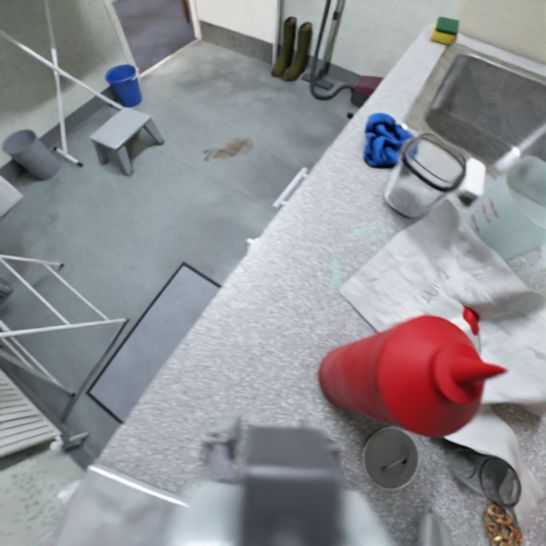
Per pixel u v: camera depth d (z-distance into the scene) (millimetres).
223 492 65
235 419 149
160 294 1287
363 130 497
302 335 346
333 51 1853
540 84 627
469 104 750
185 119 1763
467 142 754
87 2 1361
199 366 326
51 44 1207
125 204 1480
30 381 1097
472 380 120
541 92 636
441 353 137
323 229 406
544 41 634
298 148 1682
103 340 1192
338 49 1820
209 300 1282
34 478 735
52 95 1473
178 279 1315
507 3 620
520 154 743
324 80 1958
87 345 1178
